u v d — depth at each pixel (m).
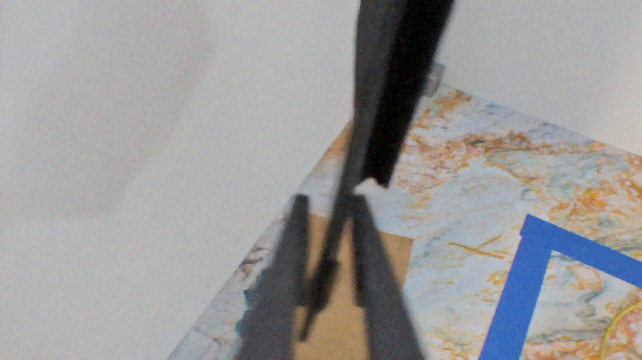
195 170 0.423
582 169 0.699
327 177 0.671
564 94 0.711
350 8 0.578
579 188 0.678
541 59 0.693
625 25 0.616
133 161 0.349
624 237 0.633
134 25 0.301
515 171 0.692
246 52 0.421
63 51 0.265
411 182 0.672
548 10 0.647
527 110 0.755
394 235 0.618
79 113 0.291
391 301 0.098
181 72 0.357
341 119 0.703
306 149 0.630
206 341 0.530
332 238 0.108
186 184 0.420
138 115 0.335
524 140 0.728
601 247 0.622
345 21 0.580
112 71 0.300
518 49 0.699
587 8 0.624
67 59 0.269
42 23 0.248
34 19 0.244
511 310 0.566
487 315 0.561
